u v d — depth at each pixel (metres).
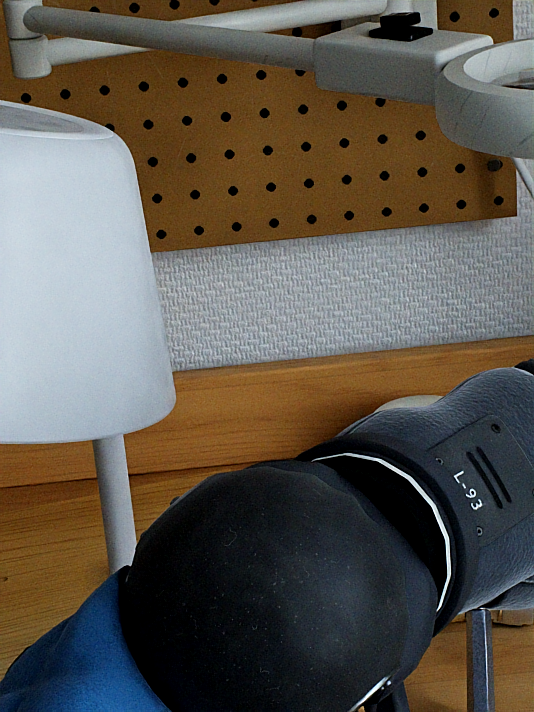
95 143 0.599
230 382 1.062
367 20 0.967
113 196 0.600
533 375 0.528
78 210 0.583
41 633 0.882
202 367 1.096
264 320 1.084
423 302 1.086
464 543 0.439
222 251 1.062
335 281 1.076
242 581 0.362
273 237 1.033
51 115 0.659
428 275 1.078
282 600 0.360
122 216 0.605
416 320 1.091
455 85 0.607
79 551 0.962
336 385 1.068
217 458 1.085
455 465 0.479
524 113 0.578
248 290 1.075
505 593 0.499
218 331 1.086
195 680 0.366
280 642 0.360
